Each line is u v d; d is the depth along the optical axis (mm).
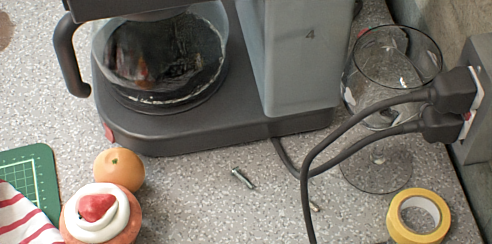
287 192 704
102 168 670
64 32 603
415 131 577
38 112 766
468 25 648
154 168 723
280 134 728
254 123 705
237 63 747
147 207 697
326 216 688
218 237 677
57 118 761
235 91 725
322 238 674
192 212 693
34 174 717
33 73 798
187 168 722
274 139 733
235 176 716
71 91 661
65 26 602
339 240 673
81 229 616
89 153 734
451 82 536
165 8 551
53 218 688
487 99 523
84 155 733
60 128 753
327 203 696
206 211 693
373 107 544
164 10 610
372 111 545
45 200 699
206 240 675
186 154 732
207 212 693
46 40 827
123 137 706
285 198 700
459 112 549
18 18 848
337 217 687
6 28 838
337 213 690
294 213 690
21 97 778
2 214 681
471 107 549
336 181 710
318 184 709
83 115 763
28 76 795
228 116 707
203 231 681
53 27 838
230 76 737
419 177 712
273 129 718
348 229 679
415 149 731
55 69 801
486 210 675
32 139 746
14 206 691
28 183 711
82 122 757
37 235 664
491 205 663
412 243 654
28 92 782
